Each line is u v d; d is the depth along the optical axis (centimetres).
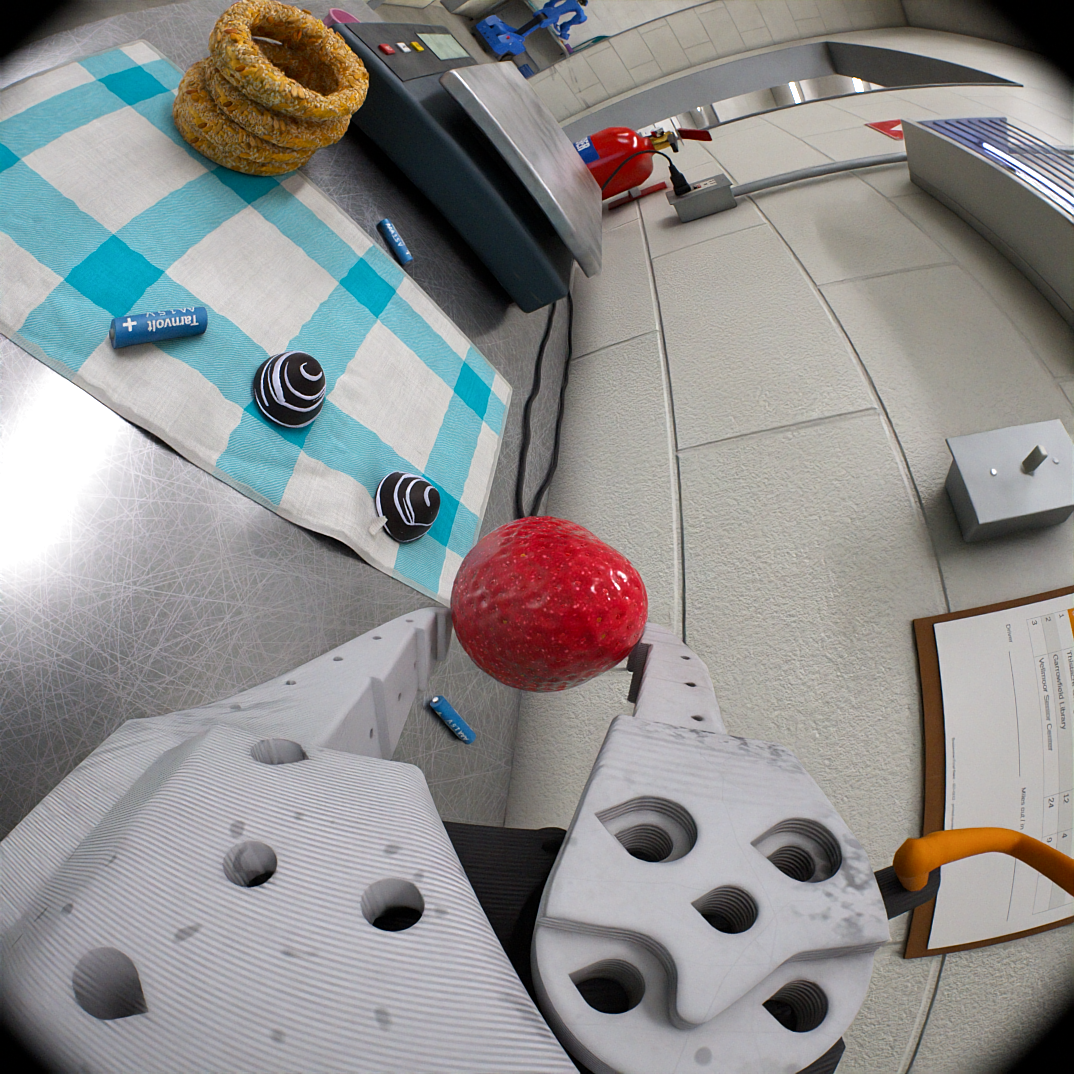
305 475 21.6
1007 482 16.6
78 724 10.0
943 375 25.3
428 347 31.4
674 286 51.0
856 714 21.6
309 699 5.1
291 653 19.4
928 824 15.1
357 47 17.3
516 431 40.5
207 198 15.6
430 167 28.2
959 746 15.9
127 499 13.4
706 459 37.1
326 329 23.4
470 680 30.1
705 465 36.9
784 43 112.3
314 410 21.0
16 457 8.9
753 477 33.6
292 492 20.8
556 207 32.1
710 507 34.9
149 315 13.0
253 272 18.9
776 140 57.1
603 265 64.1
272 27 10.5
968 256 25.6
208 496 16.8
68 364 10.7
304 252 21.9
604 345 53.1
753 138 62.2
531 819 30.9
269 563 19.2
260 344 19.5
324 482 22.3
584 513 42.4
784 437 33.3
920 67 47.8
